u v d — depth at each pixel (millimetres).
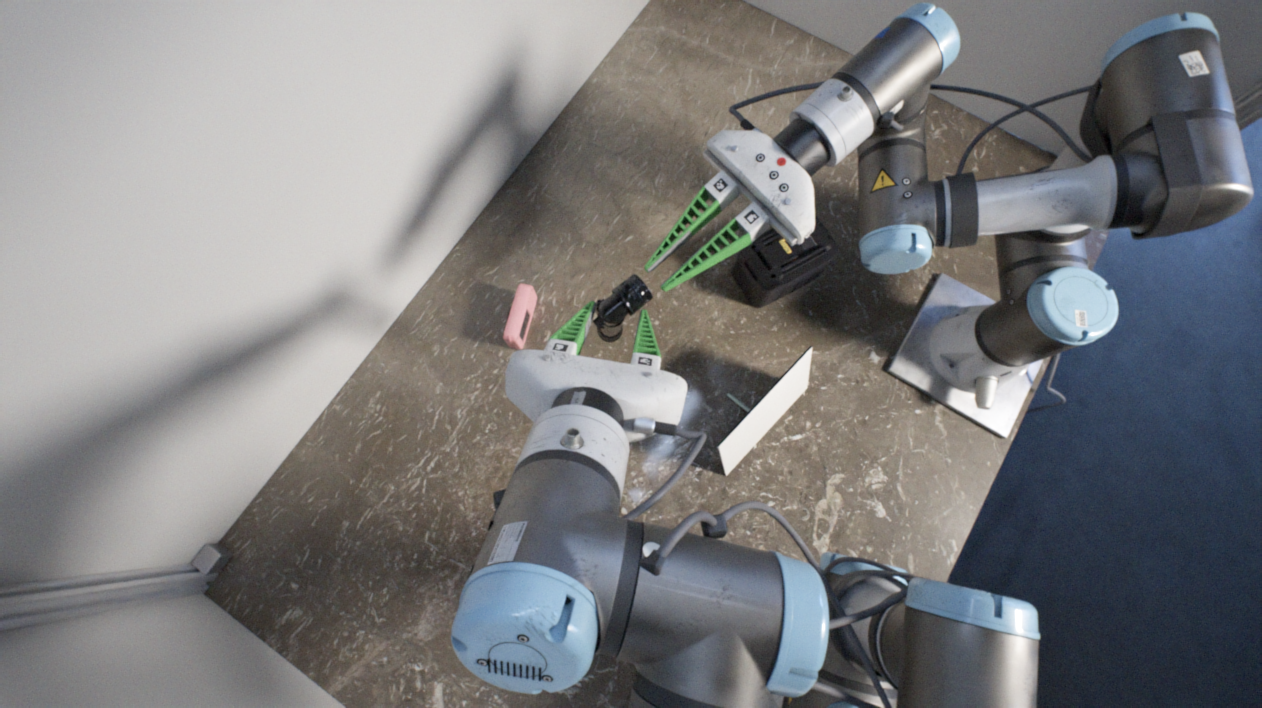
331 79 535
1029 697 333
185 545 717
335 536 775
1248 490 1486
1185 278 1644
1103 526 1464
